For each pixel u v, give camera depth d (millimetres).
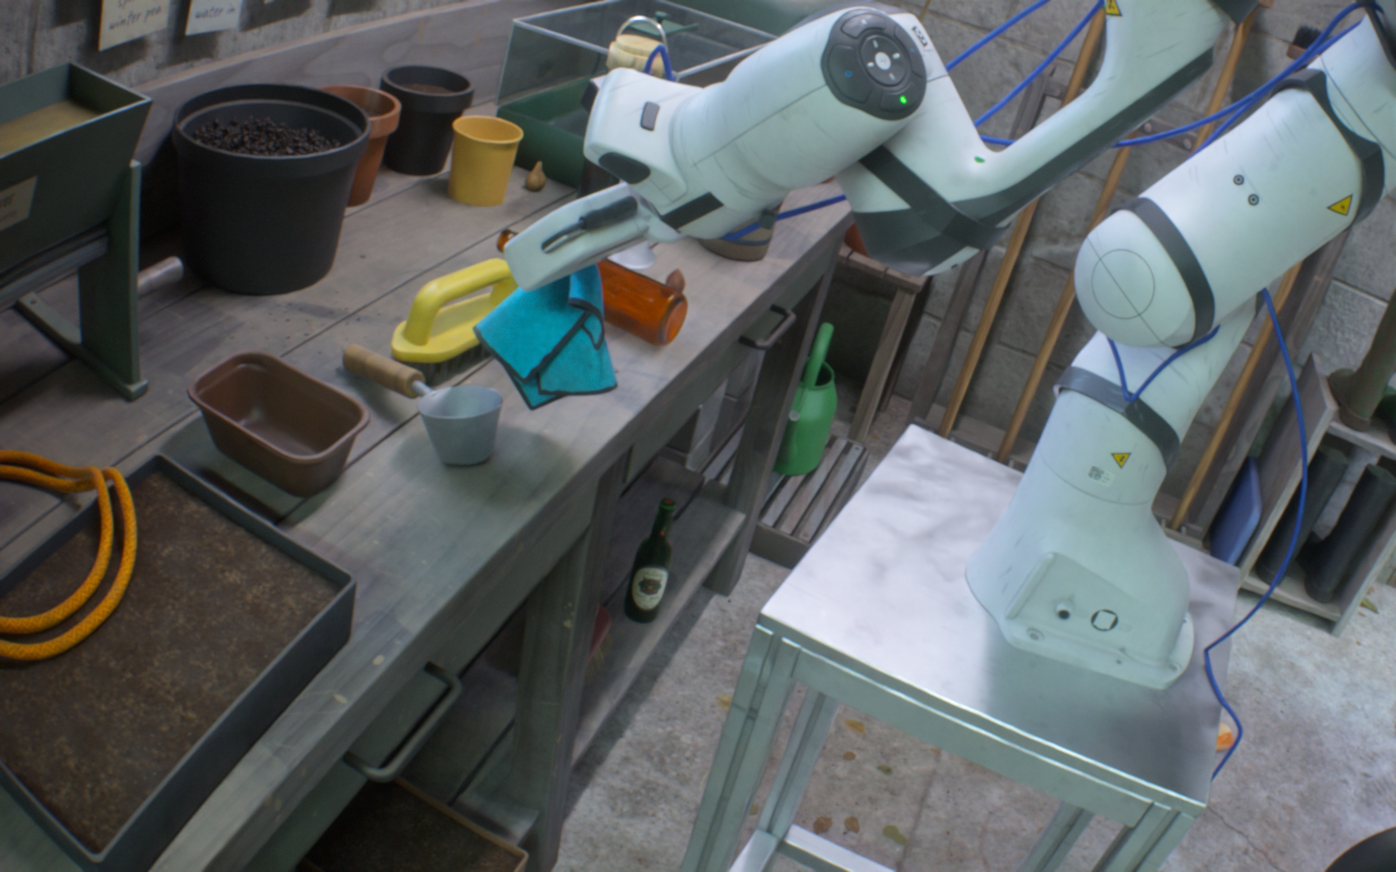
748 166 644
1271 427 2850
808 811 1677
